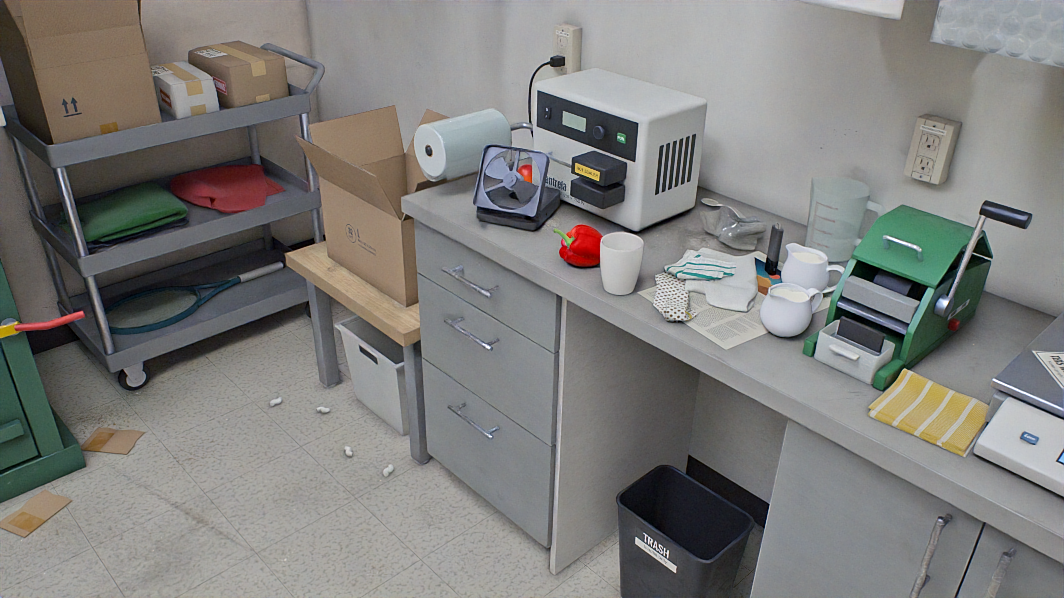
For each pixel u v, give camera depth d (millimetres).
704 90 2009
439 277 2068
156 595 2100
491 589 2140
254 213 2828
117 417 2697
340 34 3089
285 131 3334
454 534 2299
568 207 1981
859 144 1771
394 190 2678
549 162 1840
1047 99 1488
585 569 2204
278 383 2875
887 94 1692
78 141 2364
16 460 2347
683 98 1829
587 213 1954
